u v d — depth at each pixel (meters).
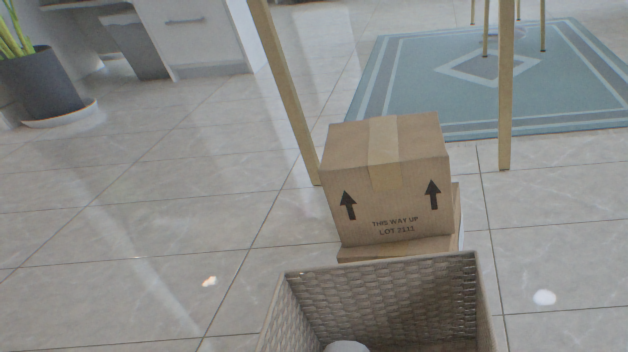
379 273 0.629
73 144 1.600
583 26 2.314
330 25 2.829
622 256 0.894
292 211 1.126
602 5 2.660
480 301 0.606
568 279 0.855
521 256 0.919
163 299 0.904
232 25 1.949
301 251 0.992
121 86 2.130
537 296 0.826
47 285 0.970
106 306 0.901
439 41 2.288
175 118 1.725
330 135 0.693
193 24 1.940
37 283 0.979
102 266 1.008
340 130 0.705
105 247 1.067
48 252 1.070
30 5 2.050
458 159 1.273
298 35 2.679
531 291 0.838
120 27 1.993
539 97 1.579
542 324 0.773
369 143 0.658
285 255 0.985
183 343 0.805
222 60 2.053
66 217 1.195
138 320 0.862
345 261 0.700
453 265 0.633
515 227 0.998
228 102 1.822
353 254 0.694
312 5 3.457
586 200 1.060
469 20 2.628
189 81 2.103
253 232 1.066
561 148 1.276
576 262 0.891
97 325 0.860
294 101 1.041
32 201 1.282
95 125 1.736
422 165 0.615
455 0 3.150
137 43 2.048
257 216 1.121
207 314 0.859
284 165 1.332
